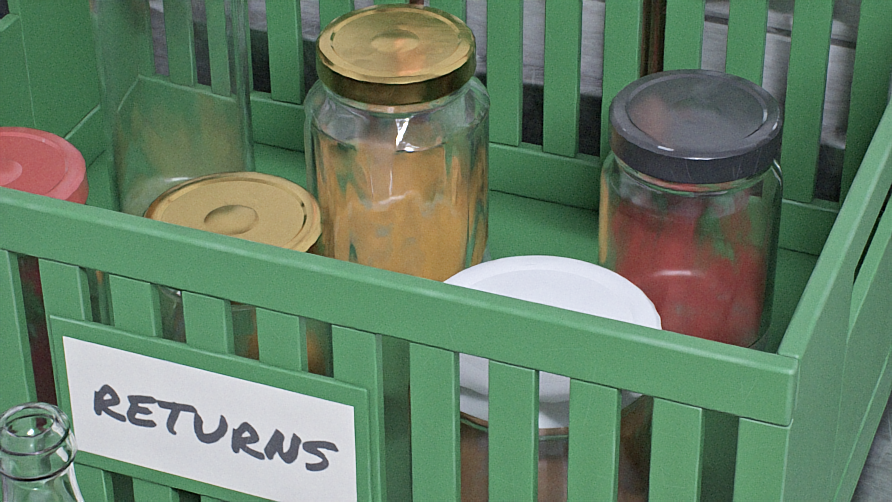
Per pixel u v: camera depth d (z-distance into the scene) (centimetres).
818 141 96.2
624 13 96.3
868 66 93.3
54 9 100.3
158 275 74.2
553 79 99.5
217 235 73.0
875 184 75.1
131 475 79.8
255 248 72.3
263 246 72.4
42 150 86.9
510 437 72.2
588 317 68.9
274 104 106.1
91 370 77.6
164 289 97.8
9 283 77.2
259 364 74.6
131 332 76.1
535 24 103.4
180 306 96.7
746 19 94.2
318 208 83.1
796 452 70.8
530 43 104.0
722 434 88.9
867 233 75.5
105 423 78.8
